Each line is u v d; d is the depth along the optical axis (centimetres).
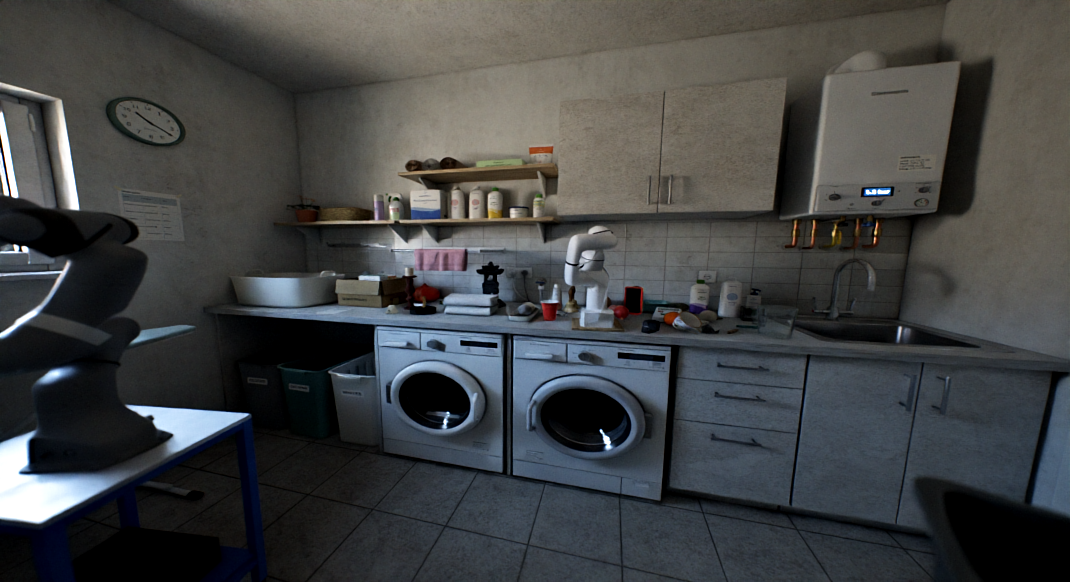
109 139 138.2
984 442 102.6
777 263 160.4
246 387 180.2
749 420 118.5
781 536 114.6
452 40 160.7
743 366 116.8
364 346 211.3
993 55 117.5
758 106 128.5
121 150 141.6
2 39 113.3
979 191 120.2
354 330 227.7
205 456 157.0
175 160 159.2
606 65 169.0
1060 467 95.8
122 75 141.0
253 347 195.9
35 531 55.0
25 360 62.3
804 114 139.0
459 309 155.0
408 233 207.6
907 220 146.2
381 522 119.5
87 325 69.3
